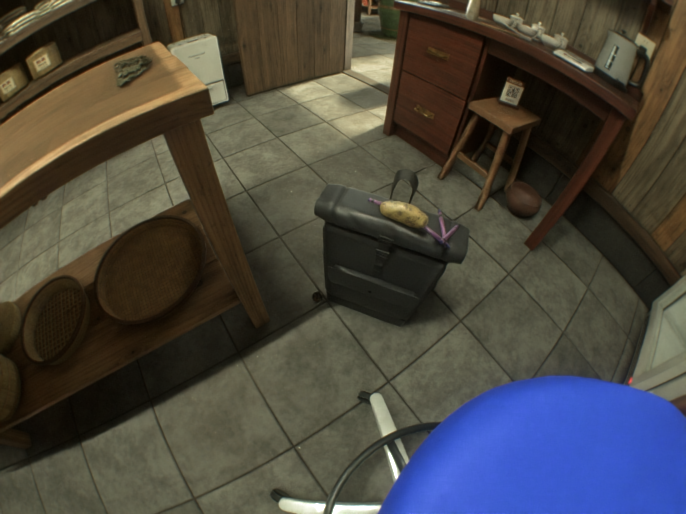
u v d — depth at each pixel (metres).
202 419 0.713
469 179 1.357
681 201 0.577
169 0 1.262
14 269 0.989
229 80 1.996
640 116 0.630
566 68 0.584
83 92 0.368
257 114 1.724
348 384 0.789
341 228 0.648
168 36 1.457
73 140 0.250
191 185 0.405
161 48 0.492
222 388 0.772
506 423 0.150
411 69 1.172
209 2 1.427
